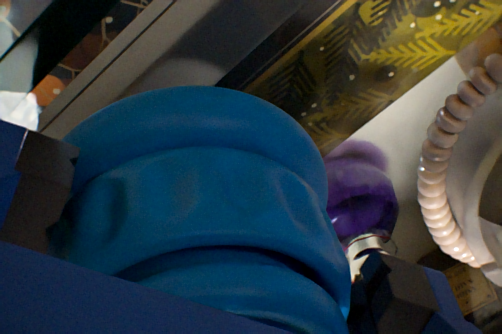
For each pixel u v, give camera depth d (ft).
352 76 0.987
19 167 0.458
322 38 0.942
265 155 0.540
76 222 0.494
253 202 0.487
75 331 0.324
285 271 0.471
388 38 0.958
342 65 0.973
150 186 0.488
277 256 0.504
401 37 0.960
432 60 0.991
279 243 0.477
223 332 0.359
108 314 0.339
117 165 0.524
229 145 0.529
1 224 0.467
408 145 1.655
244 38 0.587
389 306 0.512
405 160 1.683
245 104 0.535
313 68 0.969
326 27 0.933
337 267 0.506
